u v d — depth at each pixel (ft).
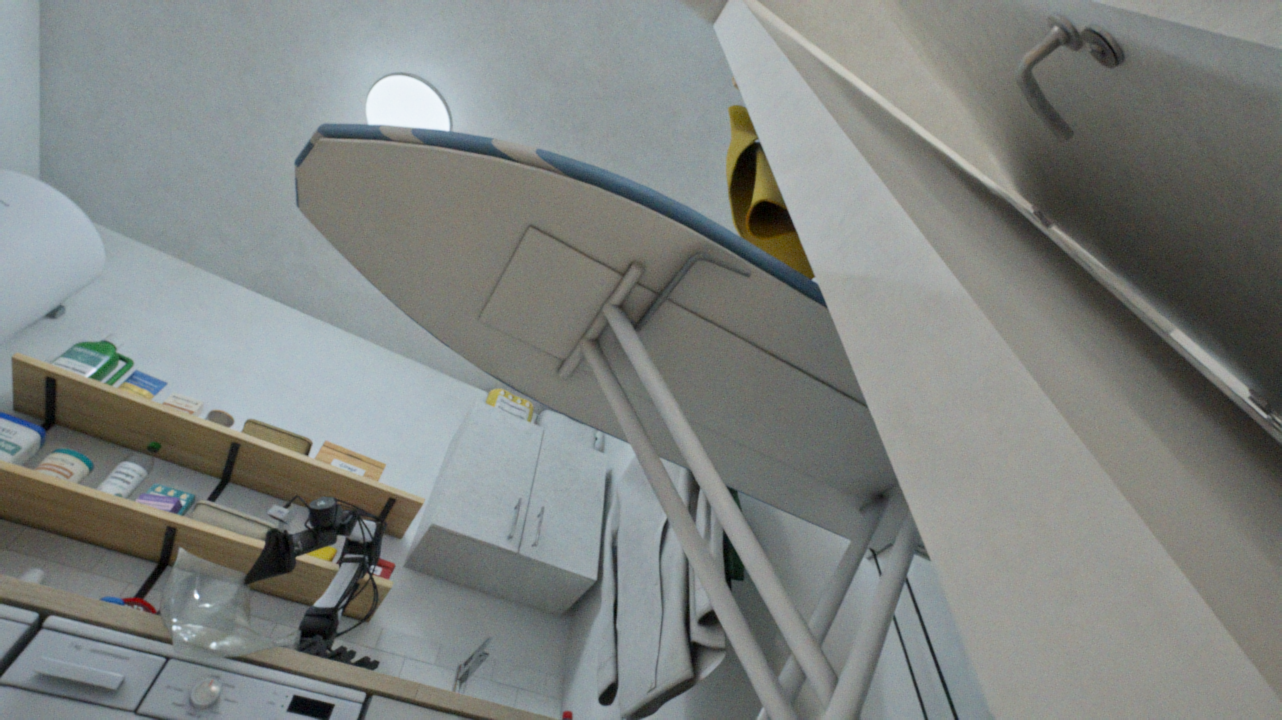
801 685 1.792
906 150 3.233
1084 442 0.968
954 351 1.277
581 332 2.294
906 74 6.786
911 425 1.291
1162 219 2.816
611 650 4.419
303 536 4.857
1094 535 0.887
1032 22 2.482
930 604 3.463
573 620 7.737
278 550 4.716
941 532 1.113
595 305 2.218
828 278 1.845
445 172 1.930
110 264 7.748
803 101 2.682
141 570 5.710
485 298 2.221
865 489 2.831
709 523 4.117
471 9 6.445
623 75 6.829
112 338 6.604
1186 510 1.026
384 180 1.949
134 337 7.259
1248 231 2.125
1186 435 1.619
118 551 5.726
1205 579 0.812
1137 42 1.861
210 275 8.458
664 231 2.047
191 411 6.580
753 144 3.716
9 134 6.903
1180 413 1.867
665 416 1.942
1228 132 1.775
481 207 2.002
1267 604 0.894
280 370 8.023
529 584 7.303
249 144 7.363
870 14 6.427
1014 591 0.952
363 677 4.412
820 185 2.171
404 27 6.558
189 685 3.833
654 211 2.015
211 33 6.618
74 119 7.204
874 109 4.275
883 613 1.668
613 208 1.998
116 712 3.583
